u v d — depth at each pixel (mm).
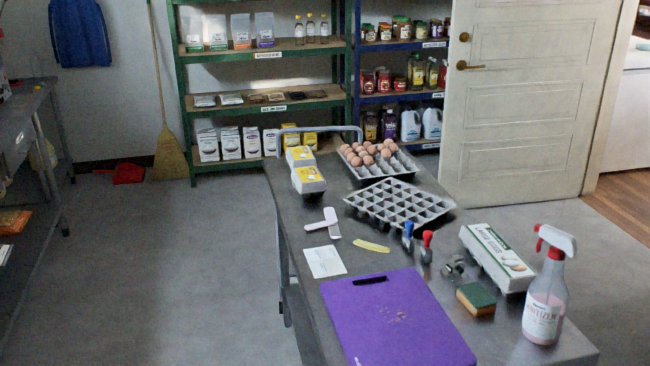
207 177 4097
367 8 4147
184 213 3602
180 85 3613
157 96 4061
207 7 3876
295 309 2342
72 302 2777
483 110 3300
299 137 4034
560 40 3192
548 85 3311
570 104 3393
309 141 4063
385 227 1752
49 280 2948
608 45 3268
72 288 2882
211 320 2643
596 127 3555
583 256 3105
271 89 4177
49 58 3777
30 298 2810
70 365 2386
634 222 3440
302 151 2149
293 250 1636
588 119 3469
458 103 3253
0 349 2174
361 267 1554
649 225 3405
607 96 3469
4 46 3680
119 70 3919
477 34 3087
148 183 4014
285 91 4125
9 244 2852
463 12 3017
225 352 2448
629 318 2626
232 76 4128
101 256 3153
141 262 3094
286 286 2473
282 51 3676
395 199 1887
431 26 3999
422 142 4261
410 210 1819
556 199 3727
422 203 1855
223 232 3380
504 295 1423
